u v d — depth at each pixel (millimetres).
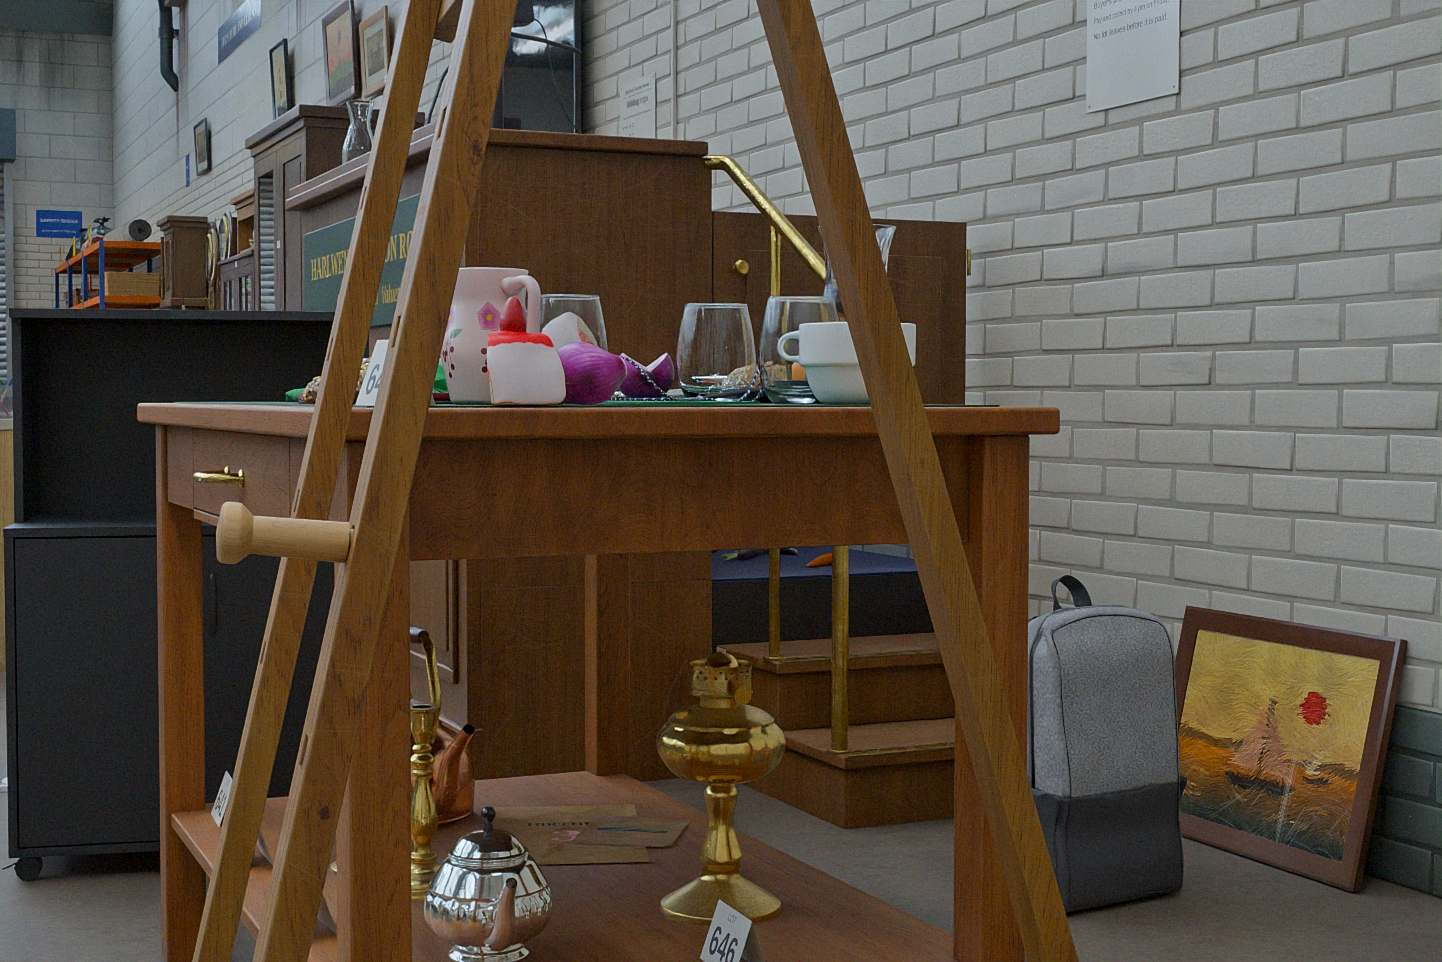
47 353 3480
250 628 3208
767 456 1848
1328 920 2934
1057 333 4006
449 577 3874
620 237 3914
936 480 1365
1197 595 3603
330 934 2075
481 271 1820
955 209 4370
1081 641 2982
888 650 3954
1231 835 3370
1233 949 2779
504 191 3808
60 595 3135
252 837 1440
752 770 2116
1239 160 3474
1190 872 3229
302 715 3234
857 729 3814
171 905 2683
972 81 4297
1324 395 3285
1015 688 1943
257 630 3210
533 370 1720
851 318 1372
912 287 4201
